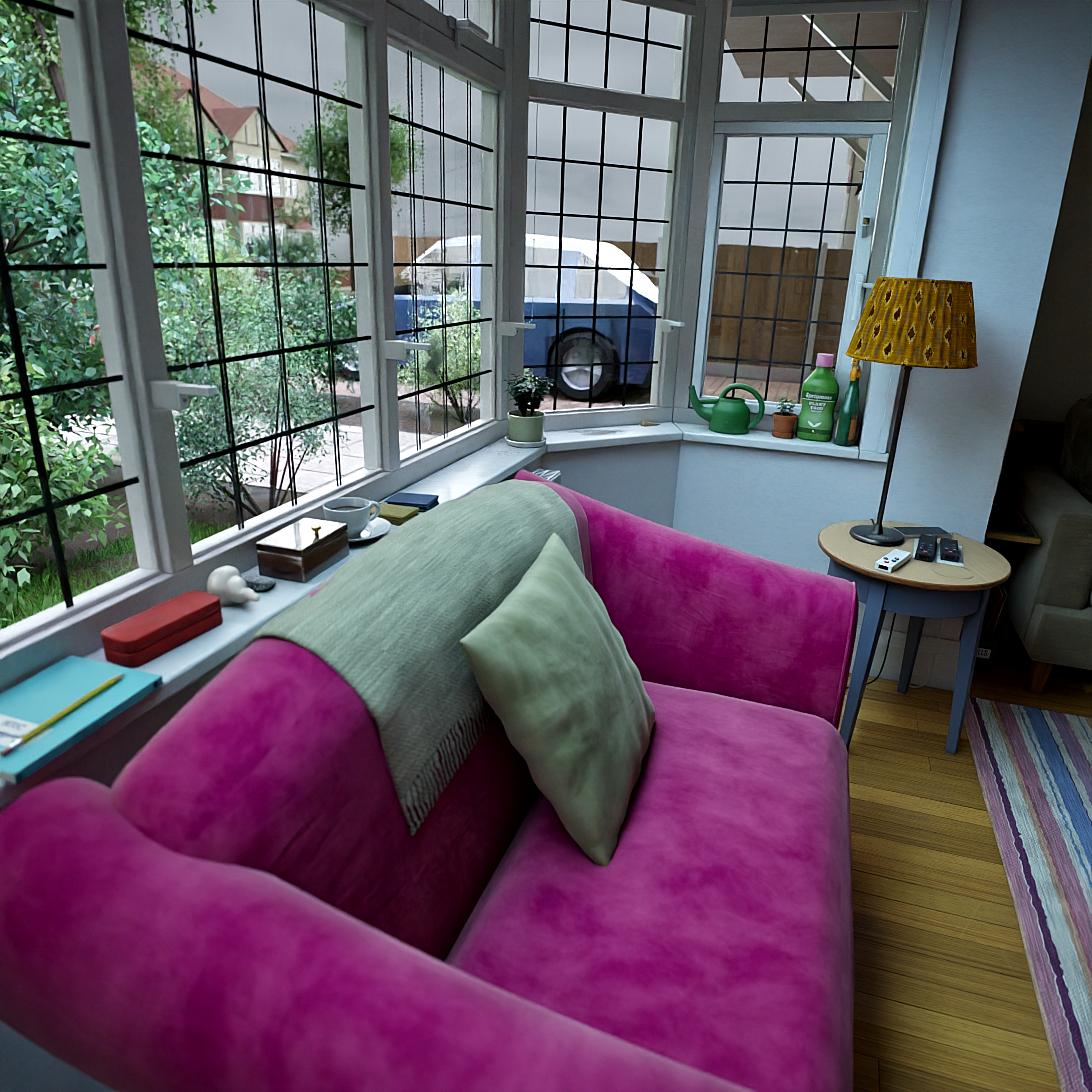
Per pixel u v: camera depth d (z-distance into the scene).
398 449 1.708
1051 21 1.800
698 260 2.391
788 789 1.236
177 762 0.709
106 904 0.610
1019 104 1.881
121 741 0.911
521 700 1.021
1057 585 2.318
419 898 0.932
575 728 1.070
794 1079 0.795
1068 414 2.728
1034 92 1.861
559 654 1.089
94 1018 0.579
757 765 1.291
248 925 0.621
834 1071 0.824
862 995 1.380
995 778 1.993
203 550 1.203
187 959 0.592
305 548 1.221
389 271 1.561
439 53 1.610
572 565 1.272
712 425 2.447
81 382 0.964
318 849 0.770
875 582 1.937
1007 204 1.963
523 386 2.070
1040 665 2.376
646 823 1.143
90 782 0.721
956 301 1.797
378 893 0.857
